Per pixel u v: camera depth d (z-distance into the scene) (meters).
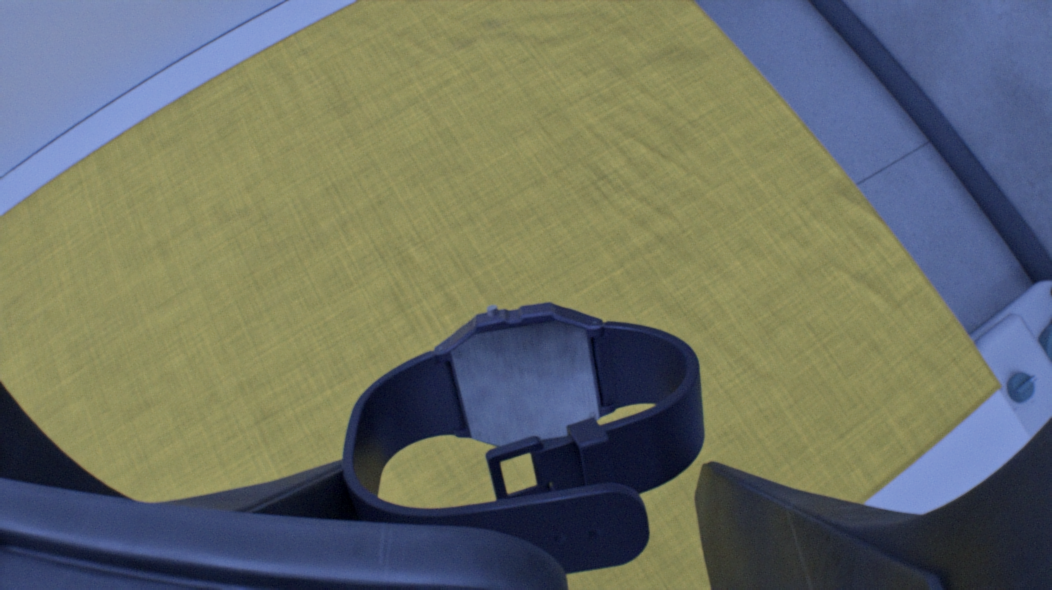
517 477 0.428
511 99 0.523
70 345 0.471
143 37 0.518
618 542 0.120
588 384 0.167
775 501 0.105
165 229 0.500
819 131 1.487
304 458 0.437
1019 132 1.213
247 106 0.534
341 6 0.567
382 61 0.542
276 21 0.566
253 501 0.096
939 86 1.369
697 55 0.531
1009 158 1.271
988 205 1.378
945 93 1.362
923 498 0.410
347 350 0.461
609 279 0.470
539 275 0.473
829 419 0.431
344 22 0.559
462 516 0.117
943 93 1.367
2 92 0.469
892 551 0.071
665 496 0.420
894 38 1.425
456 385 0.167
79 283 0.488
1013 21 1.096
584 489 0.118
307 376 0.456
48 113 0.515
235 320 0.472
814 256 0.469
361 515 0.128
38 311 0.482
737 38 1.582
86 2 0.459
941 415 0.426
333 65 0.543
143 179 0.517
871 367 0.441
